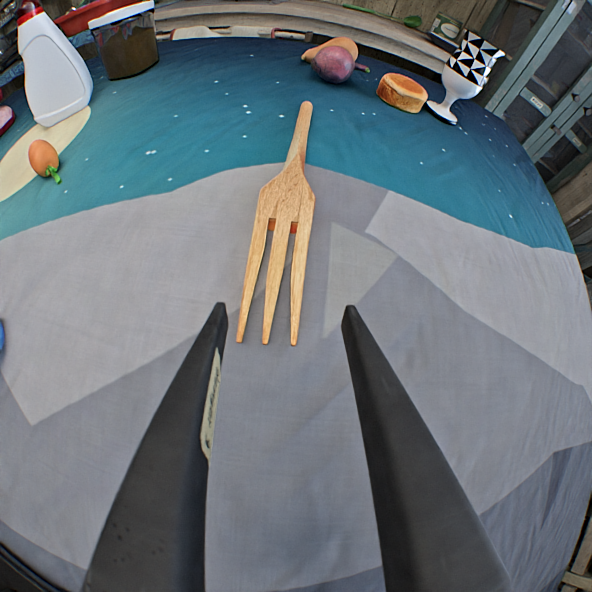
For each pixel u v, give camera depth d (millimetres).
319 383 173
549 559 111
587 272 1076
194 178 215
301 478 147
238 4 388
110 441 129
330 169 246
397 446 57
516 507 149
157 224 193
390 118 316
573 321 255
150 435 51
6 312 133
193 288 180
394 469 52
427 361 191
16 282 145
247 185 221
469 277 230
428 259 227
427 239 236
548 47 279
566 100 418
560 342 233
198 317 174
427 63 536
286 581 111
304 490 144
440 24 526
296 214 203
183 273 183
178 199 205
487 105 627
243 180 222
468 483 158
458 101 444
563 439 185
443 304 213
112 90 267
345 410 169
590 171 614
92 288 164
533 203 335
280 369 172
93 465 118
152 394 149
